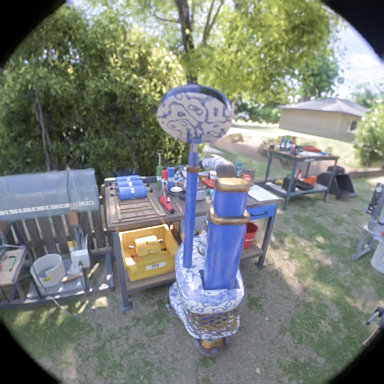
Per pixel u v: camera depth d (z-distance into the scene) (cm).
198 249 118.7
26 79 225.3
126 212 125.1
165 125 77.7
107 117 315.5
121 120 329.2
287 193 306.9
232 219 79.5
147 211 128.9
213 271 90.3
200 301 87.7
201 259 111.4
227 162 93.6
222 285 94.1
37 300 132.6
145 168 359.0
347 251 218.5
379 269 185.6
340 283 171.8
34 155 255.7
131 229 204.5
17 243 163.8
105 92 286.0
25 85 215.0
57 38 246.8
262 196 165.5
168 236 176.4
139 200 143.4
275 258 205.2
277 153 316.5
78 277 154.3
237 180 80.9
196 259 111.2
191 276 99.4
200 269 104.4
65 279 148.8
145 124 314.6
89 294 148.9
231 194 77.1
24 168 250.0
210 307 87.7
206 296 89.2
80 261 135.8
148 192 157.9
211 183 189.0
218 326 106.4
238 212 80.9
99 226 189.2
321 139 1595.1
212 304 87.4
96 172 313.8
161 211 130.0
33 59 246.1
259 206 157.0
